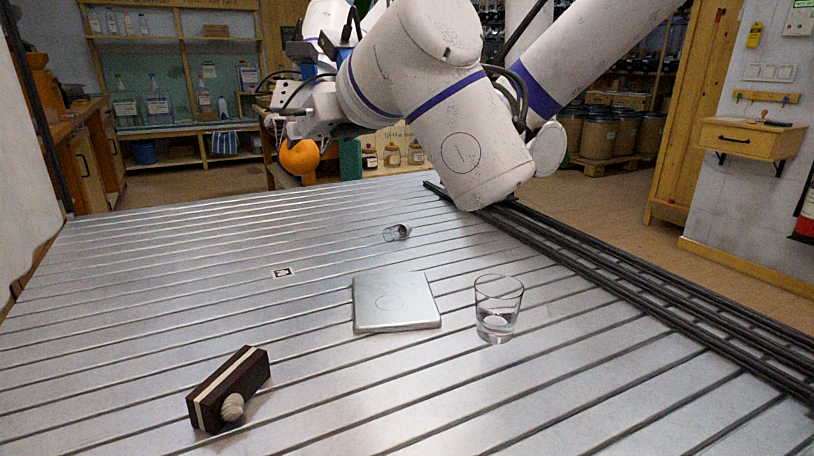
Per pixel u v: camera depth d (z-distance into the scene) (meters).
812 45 2.079
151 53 4.420
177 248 1.108
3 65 1.057
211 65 4.679
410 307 0.834
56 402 0.627
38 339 0.762
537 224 1.218
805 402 0.632
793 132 2.102
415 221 1.289
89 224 1.254
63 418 0.601
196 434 0.577
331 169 2.909
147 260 1.045
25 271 0.982
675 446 0.563
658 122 4.575
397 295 0.874
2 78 1.043
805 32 2.074
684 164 2.879
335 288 0.928
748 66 2.317
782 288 2.354
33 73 2.143
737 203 2.488
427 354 0.730
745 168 2.421
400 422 0.597
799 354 0.704
